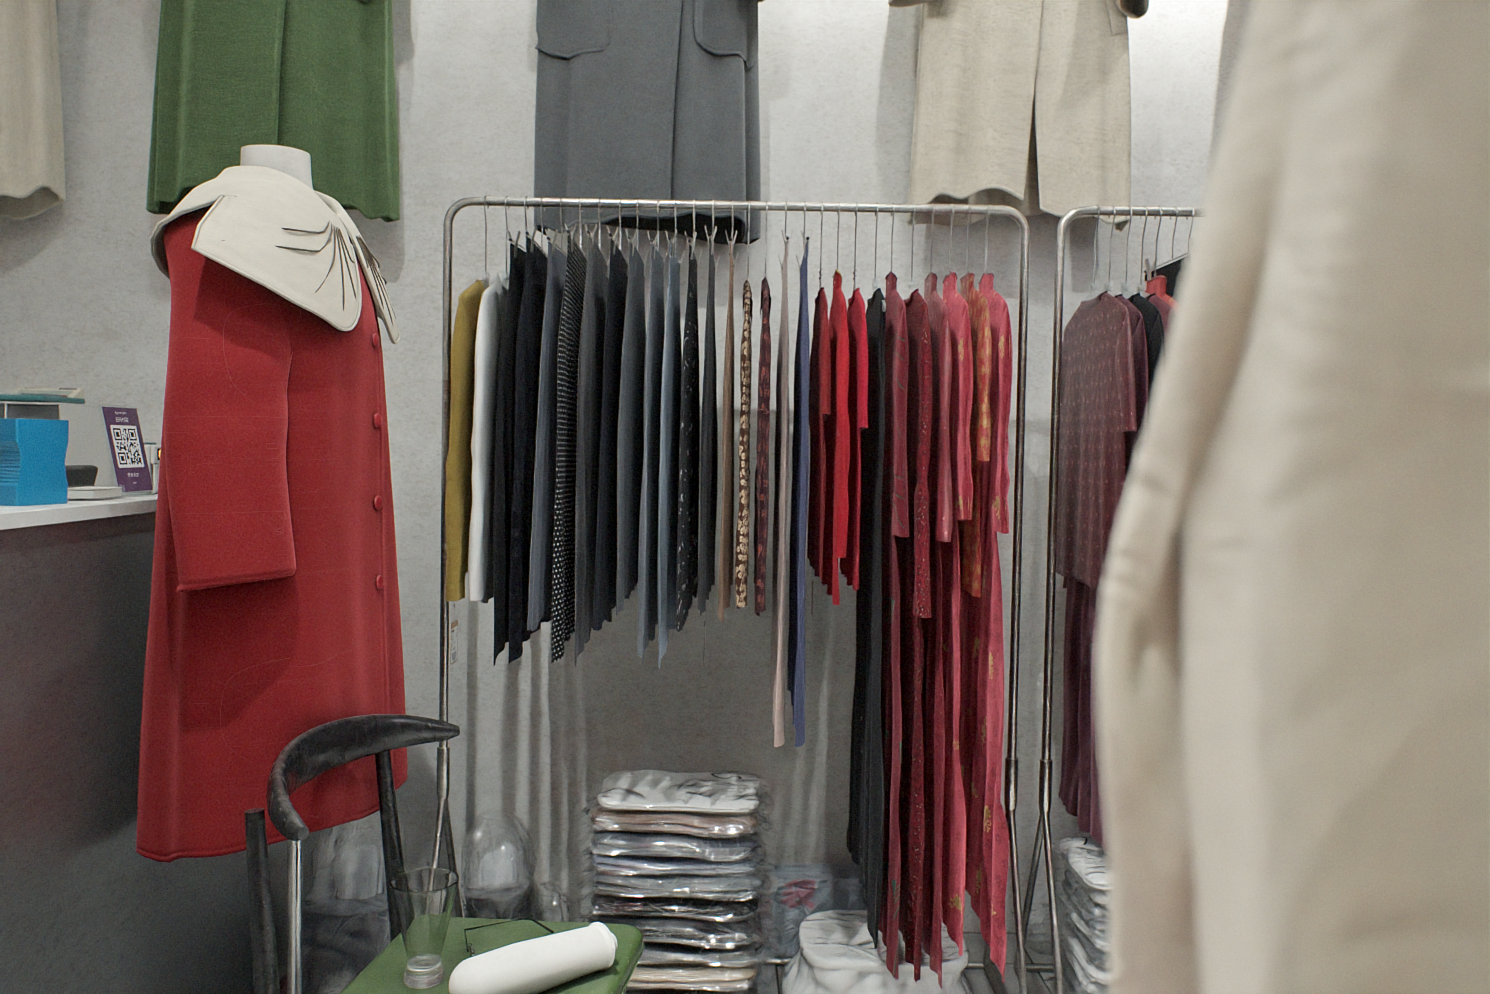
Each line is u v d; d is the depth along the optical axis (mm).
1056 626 2828
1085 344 2427
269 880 1479
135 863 1807
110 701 1725
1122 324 2191
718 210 2605
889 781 2250
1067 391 2554
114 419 1873
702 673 2816
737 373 2792
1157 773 356
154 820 1684
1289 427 264
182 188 2526
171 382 1620
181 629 1666
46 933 1569
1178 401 341
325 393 1752
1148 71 2784
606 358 2193
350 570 1804
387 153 2622
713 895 2302
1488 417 252
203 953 2054
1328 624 260
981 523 2343
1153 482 356
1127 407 2148
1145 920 360
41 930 1558
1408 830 259
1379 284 255
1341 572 260
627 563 2261
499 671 2807
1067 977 2453
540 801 2820
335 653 1767
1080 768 2504
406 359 2776
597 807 2311
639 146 2548
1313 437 261
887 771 2254
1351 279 257
